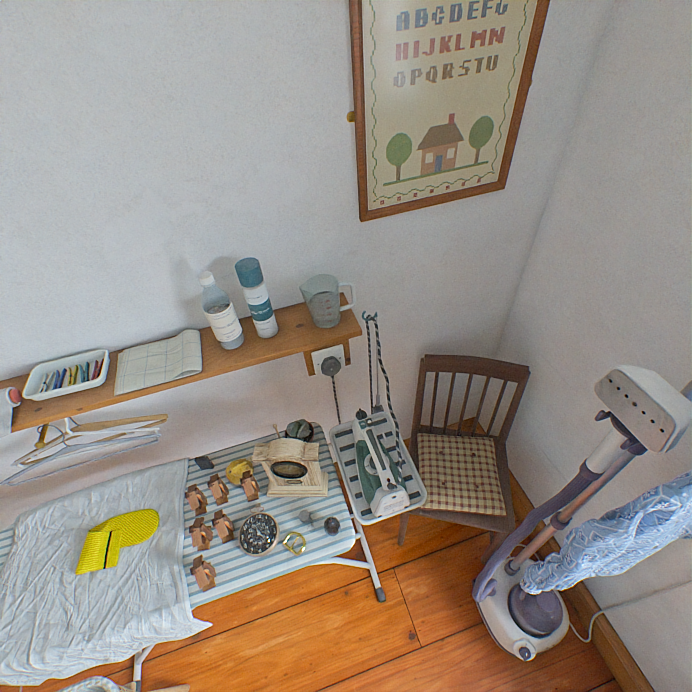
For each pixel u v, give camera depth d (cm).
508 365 124.8
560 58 80.8
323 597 156.9
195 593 87.0
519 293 130.4
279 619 152.9
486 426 181.5
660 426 50.6
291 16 63.1
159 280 88.9
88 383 87.7
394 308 119.0
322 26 65.2
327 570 163.5
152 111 66.4
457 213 100.9
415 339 133.0
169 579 89.1
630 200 84.0
